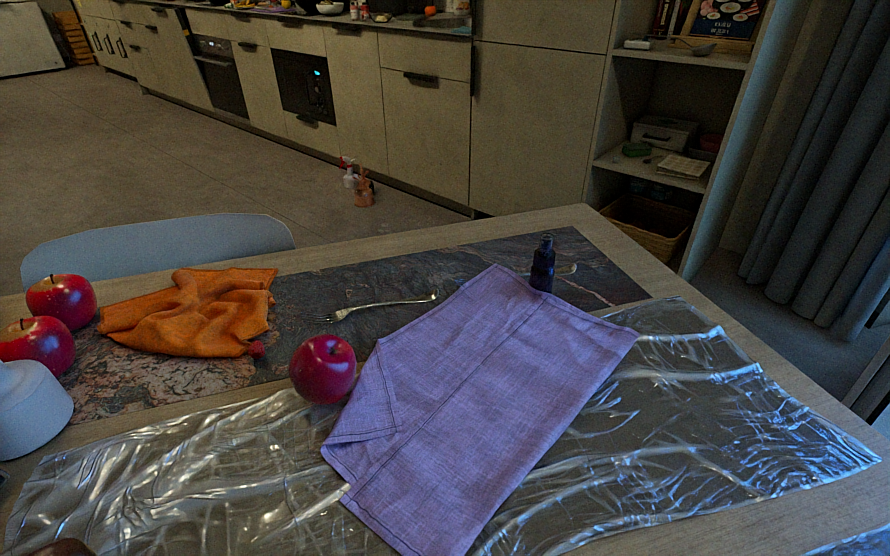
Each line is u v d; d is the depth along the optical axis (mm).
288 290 735
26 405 483
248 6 3042
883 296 1684
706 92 1894
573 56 1714
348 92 2664
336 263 797
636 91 1908
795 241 1744
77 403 557
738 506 439
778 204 1805
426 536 419
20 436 486
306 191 2863
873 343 1684
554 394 547
